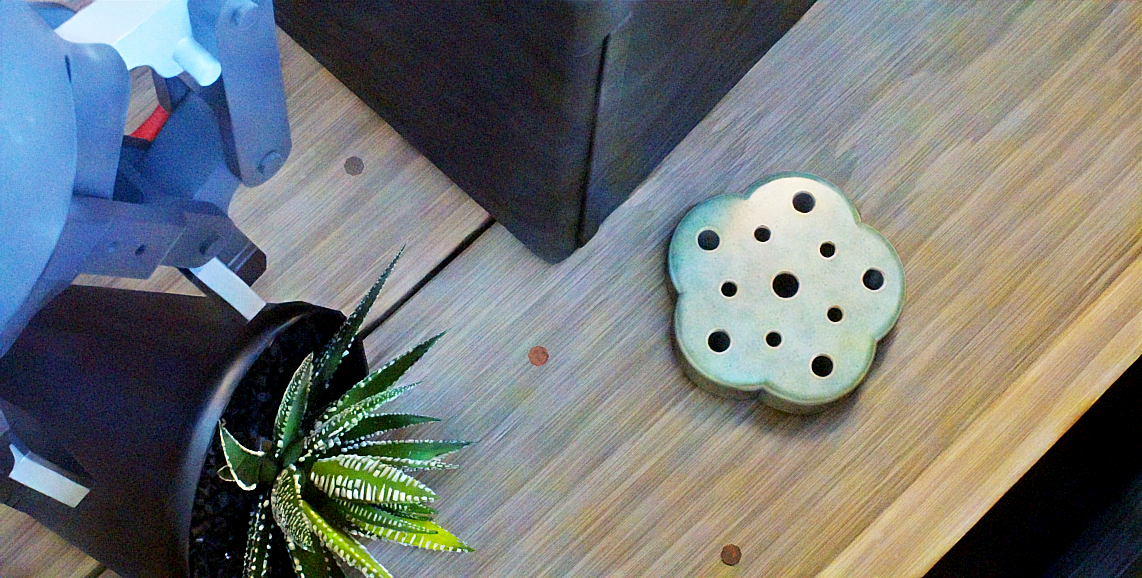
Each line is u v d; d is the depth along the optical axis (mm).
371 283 610
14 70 287
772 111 628
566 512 594
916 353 610
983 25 638
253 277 429
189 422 503
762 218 601
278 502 519
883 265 599
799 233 600
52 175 299
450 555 589
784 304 595
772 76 631
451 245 615
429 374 603
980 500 512
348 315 607
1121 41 638
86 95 329
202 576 535
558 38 441
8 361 537
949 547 510
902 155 626
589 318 609
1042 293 616
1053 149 628
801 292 596
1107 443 1470
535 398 602
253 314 430
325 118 623
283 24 617
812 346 592
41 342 536
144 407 512
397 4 518
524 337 607
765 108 628
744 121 627
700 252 598
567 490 595
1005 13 639
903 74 633
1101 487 1462
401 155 621
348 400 548
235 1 342
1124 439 1472
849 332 593
